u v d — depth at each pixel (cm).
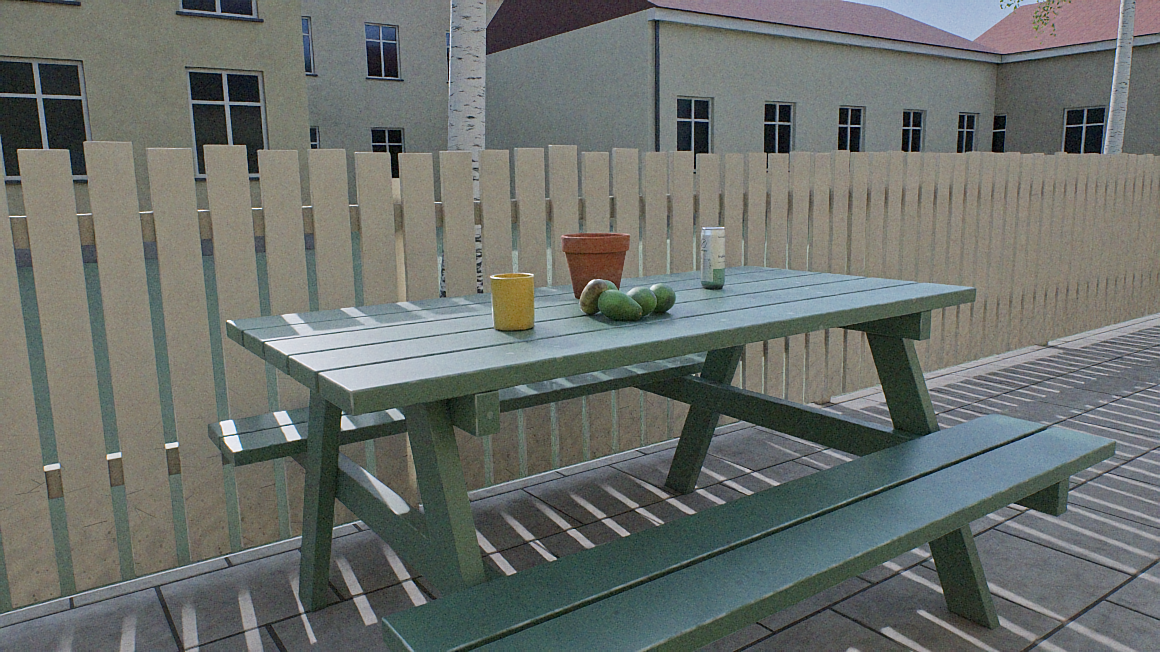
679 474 256.9
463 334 142.6
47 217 178.5
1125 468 271.6
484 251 242.5
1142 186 501.7
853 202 339.6
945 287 189.9
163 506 199.9
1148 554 210.3
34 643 179.1
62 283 181.7
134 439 194.2
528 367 120.0
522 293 143.7
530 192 248.7
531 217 250.0
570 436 269.7
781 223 315.7
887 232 355.8
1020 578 199.4
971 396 363.2
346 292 219.5
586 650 96.6
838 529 128.4
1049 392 367.6
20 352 178.9
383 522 152.8
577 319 155.8
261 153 202.4
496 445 253.4
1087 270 471.6
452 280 237.3
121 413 191.9
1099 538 220.0
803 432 208.5
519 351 127.2
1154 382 381.0
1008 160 407.4
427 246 231.4
